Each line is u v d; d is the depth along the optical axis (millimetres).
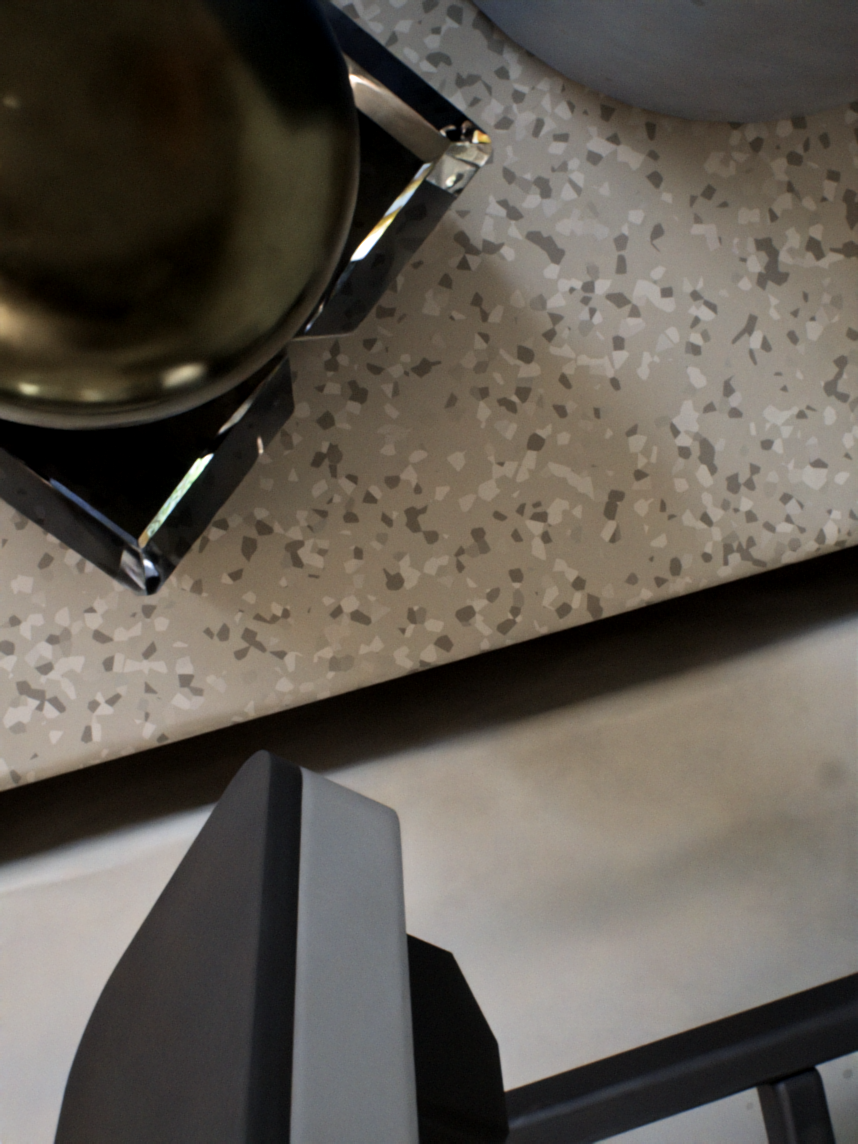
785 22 182
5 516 235
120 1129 66
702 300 252
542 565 253
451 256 243
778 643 273
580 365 250
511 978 268
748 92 218
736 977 277
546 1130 228
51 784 299
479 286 245
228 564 243
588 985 271
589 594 255
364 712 295
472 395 247
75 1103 76
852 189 255
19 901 250
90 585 239
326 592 246
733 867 274
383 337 243
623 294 249
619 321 250
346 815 71
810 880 277
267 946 60
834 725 274
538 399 249
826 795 275
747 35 191
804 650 272
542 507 251
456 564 250
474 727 268
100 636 240
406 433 246
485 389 247
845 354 258
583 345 249
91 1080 75
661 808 270
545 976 269
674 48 206
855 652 273
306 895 64
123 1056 71
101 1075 74
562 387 249
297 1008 58
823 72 200
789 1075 236
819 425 259
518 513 251
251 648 245
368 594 248
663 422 253
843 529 262
